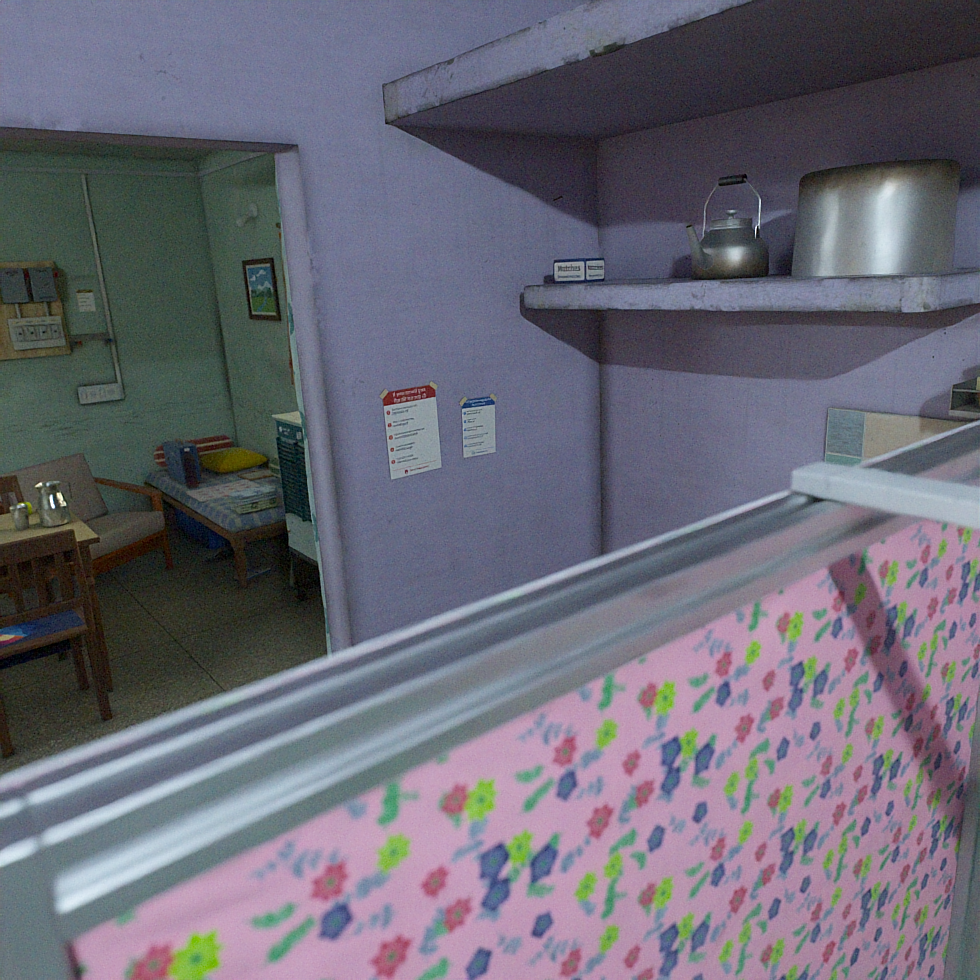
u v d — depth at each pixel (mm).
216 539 5547
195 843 275
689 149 1902
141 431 5978
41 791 265
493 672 348
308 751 296
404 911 395
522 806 436
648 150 1995
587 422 2292
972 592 800
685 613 432
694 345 2005
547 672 375
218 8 1490
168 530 6032
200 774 271
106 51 1393
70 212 5439
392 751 321
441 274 1895
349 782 310
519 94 1506
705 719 536
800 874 671
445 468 2009
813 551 509
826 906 716
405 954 401
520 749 427
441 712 345
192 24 1468
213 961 333
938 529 719
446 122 1756
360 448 1847
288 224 1735
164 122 1468
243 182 5308
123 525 4815
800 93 1645
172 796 266
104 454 5851
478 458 2069
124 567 5289
